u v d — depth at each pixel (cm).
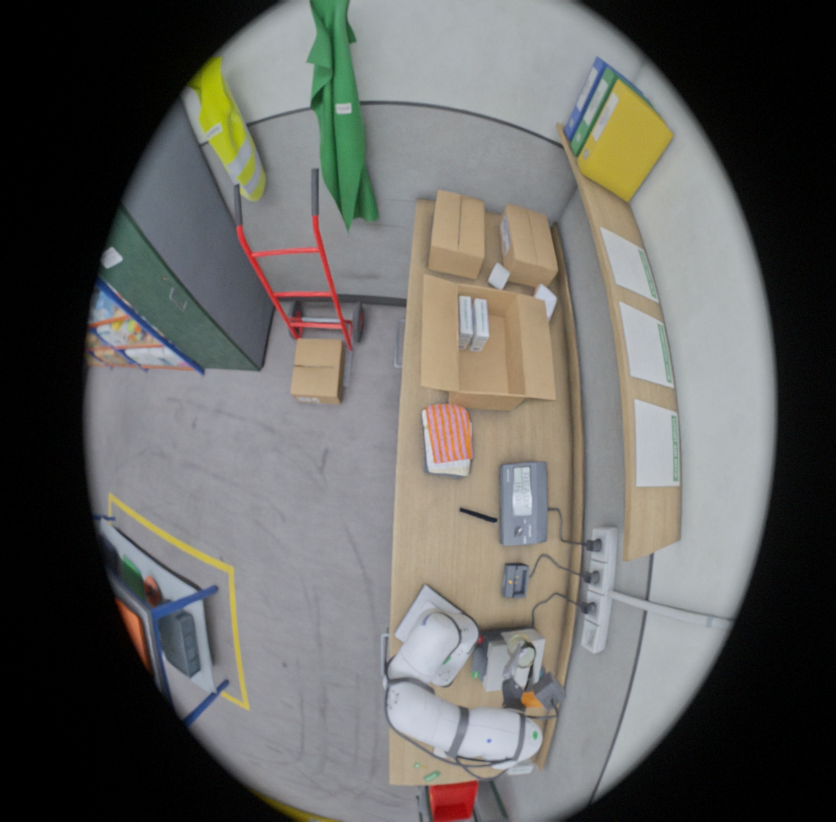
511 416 99.9
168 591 114.5
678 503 45.9
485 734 29.8
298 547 162.5
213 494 159.0
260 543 158.7
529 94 65.5
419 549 87.9
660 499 45.4
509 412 100.1
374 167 101.4
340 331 193.2
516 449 97.8
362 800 117.6
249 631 143.1
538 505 86.3
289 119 73.3
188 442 162.2
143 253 55.1
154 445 154.9
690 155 32.6
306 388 165.8
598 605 67.7
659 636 42.3
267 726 124.7
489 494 93.8
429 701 34.3
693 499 42.4
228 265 117.4
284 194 107.7
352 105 63.8
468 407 97.7
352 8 39.8
